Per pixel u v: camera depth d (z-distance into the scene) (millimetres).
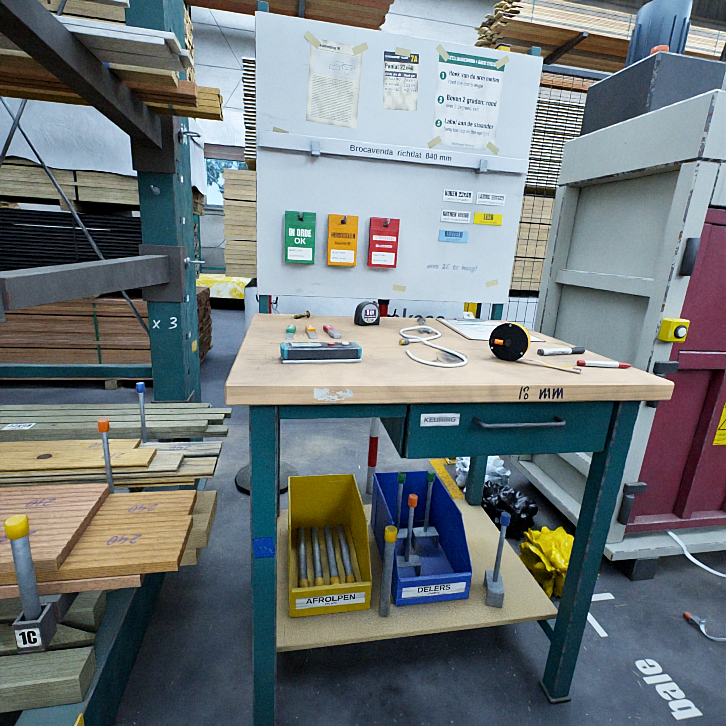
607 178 1544
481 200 1371
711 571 1492
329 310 3247
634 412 900
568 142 1736
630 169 1423
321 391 721
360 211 1314
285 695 1085
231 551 1569
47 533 850
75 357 2985
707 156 1188
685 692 1155
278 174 1243
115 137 2638
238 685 1102
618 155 1475
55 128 2566
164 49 878
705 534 1613
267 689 920
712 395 1458
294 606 1069
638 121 1392
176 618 1282
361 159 1274
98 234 2849
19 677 829
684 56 1382
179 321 1610
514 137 1339
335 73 1200
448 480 2143
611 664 1222
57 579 804
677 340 1288
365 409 795
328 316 1370
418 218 1352
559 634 1078
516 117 1324
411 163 1303
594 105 1647
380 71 1220
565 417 877
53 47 763
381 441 2524
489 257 1431
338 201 1294
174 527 930
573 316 1808
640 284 1415
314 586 1066
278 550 1311
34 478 1104
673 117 1266
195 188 3467
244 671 1138
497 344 949
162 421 1471
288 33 1154
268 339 1007
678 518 1575
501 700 1105
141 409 1344
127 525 927
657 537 1577
